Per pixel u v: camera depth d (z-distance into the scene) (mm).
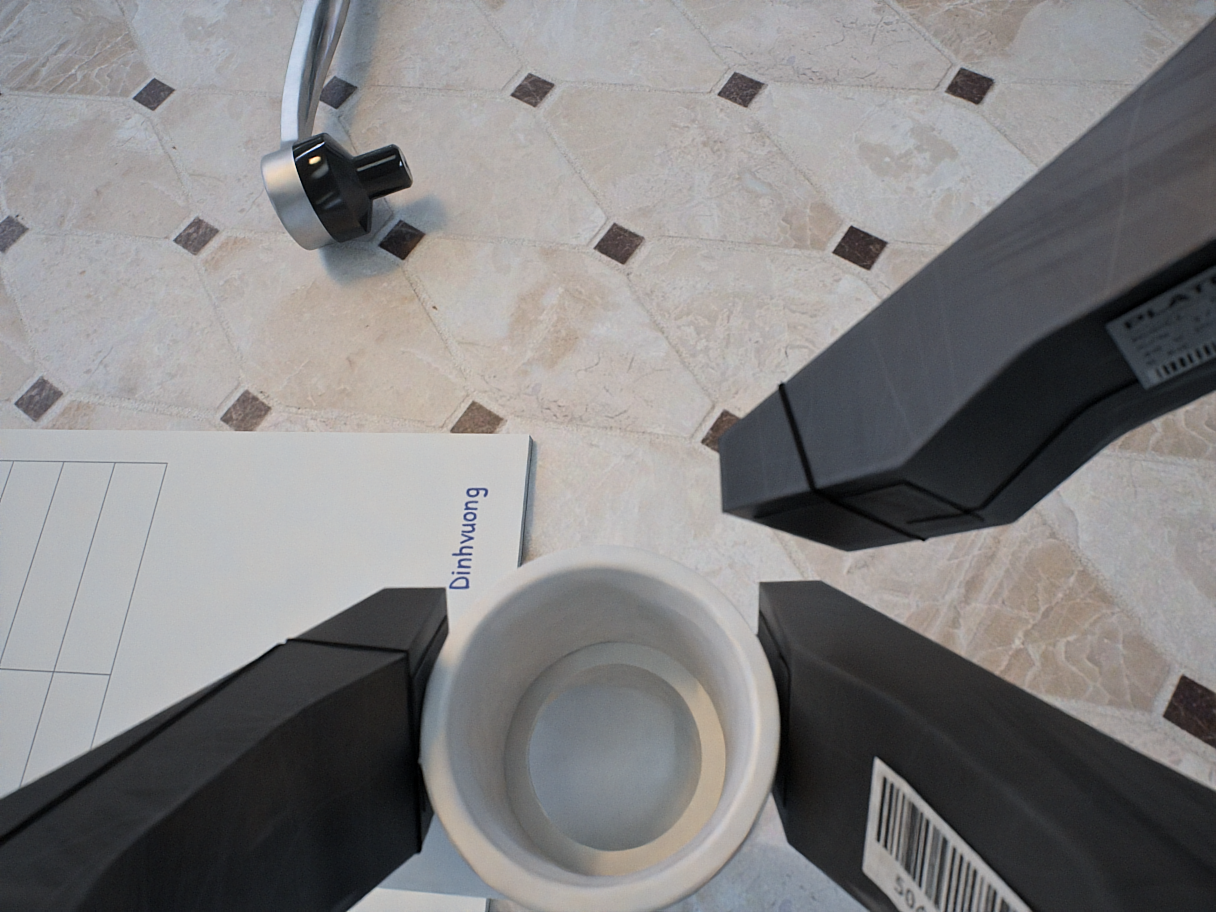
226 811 59
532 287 268
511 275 271
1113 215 52
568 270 269
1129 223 51
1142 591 211
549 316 263
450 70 309
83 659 232
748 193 272
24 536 249
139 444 257
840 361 67
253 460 250
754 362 248
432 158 294
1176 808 52
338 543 236
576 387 252
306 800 68
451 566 229
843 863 75
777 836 199
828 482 65
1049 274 54
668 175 279
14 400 276
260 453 250
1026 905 53
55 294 291
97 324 284
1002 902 55
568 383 253
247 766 61
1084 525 219
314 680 73
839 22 295
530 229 277
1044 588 214
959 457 62
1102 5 284
